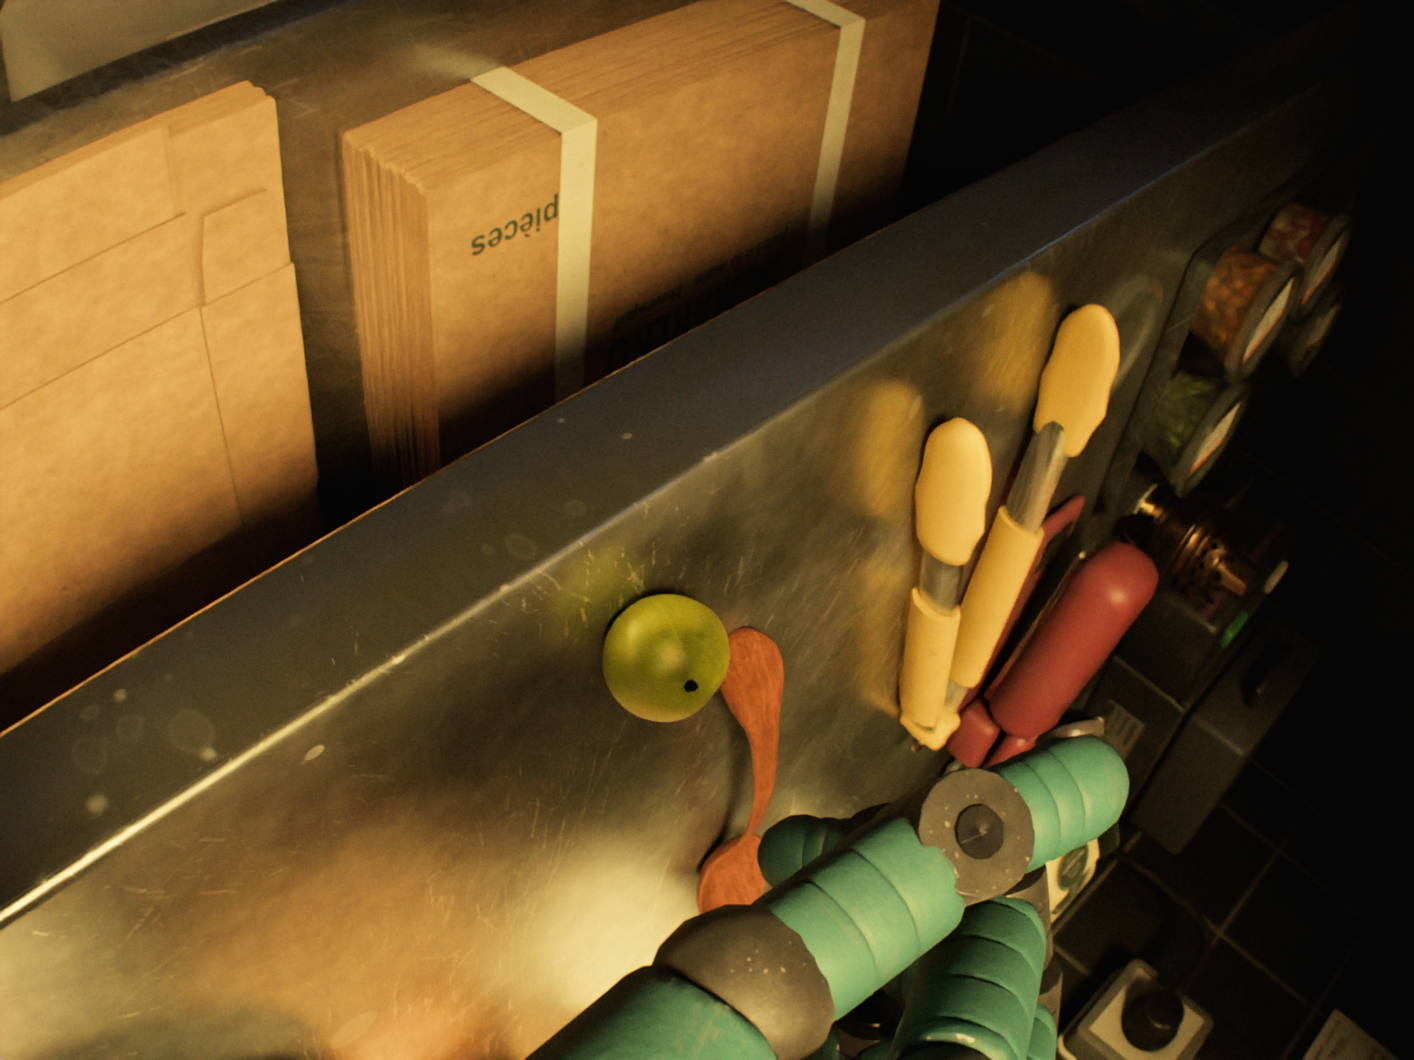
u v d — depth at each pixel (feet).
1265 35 2.102
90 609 2.001
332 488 2.450
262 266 1.874
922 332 1.183
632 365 1.101
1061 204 1.362
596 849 1.349
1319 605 2.922
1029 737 2.017
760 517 1.158
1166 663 2.577
